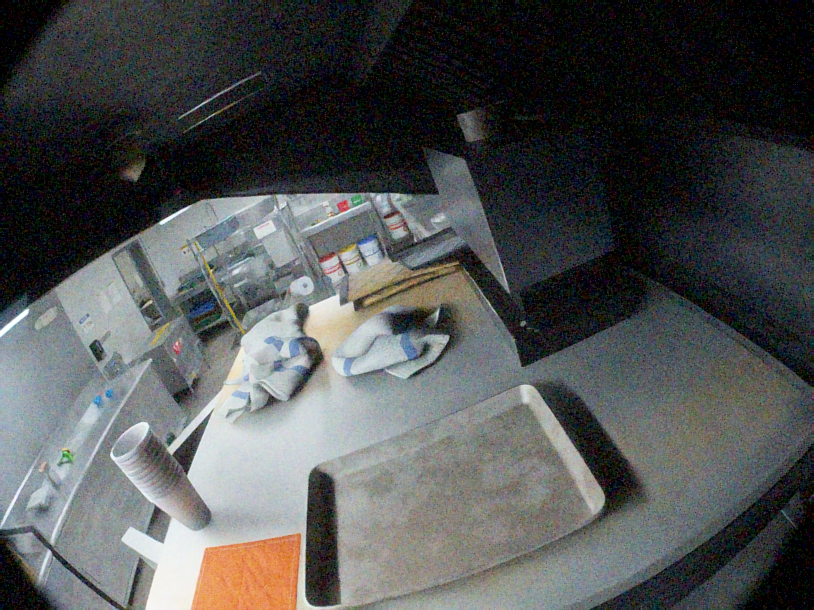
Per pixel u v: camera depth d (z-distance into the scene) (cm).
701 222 49.5
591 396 49.7
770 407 31.9
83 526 190.4
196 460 71.1
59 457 252.4
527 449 46.9
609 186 72.6
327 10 54.9
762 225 36.0
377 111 133.2
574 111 63.6
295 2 45.4
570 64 45.3
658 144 51.7
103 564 187.5
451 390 63.1
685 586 33.9
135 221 80.7
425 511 44.8
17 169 36.7
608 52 35.8
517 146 50.7
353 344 78.1
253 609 37.8
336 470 55.3
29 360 264.5
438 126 138.1
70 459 240.4
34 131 31.7
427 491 47.4
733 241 43.4
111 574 188.8
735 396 36.6
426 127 137.7
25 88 21.6
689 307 50.1
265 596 39.4
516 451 47.4
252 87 88.7
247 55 60.9
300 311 110.9
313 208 656.5
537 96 67.0
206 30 40.3
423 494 47.2
